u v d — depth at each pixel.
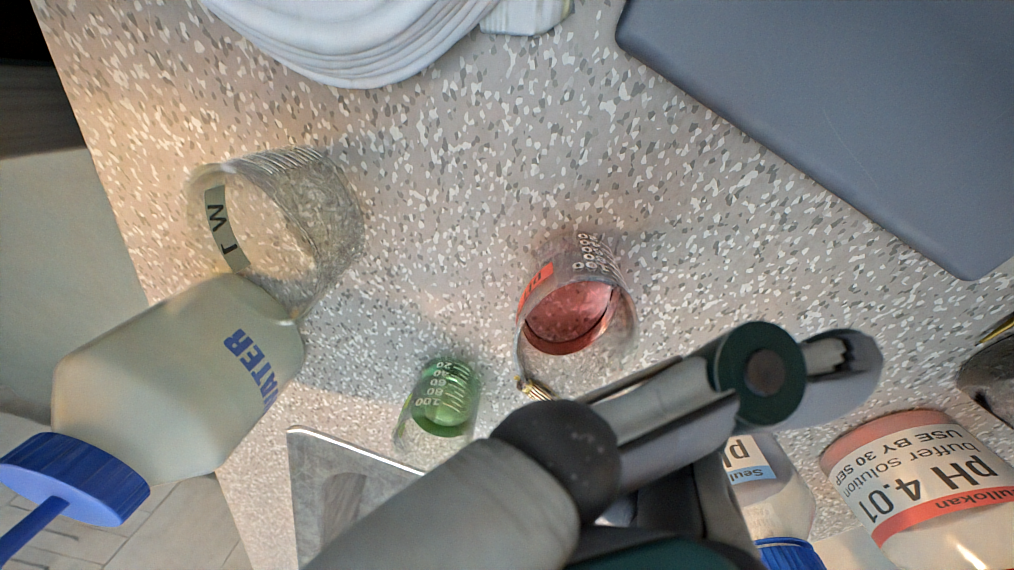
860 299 0.168
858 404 0.056
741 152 0.136
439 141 0.146
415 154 0.150
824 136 0.118
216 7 0.100
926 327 0.174
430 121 0.142
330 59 0.104
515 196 0.157
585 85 0.128
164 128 0.156
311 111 0.145
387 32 0.094
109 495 0.137
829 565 0.345
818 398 0.052
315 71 0.117
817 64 0.107
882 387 0.201
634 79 0.126
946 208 0.127
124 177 0.173
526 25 0.114
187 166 0.166
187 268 0.205
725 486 0.061
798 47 0.105
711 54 0.108
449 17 0.100
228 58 0.136
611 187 0.150
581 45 0.121
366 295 0.202
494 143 0.144
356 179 0.160
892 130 0.115
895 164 0.121
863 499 0.209
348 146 0.152
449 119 0.140
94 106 0.153
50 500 0.134
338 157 0.155
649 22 0.105
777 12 0.101
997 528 0.259
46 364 1.447
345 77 0.117
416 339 0.220
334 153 0.154
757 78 0.111
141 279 0.215
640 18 0.105
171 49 0.136
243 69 0.138
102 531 1.422
